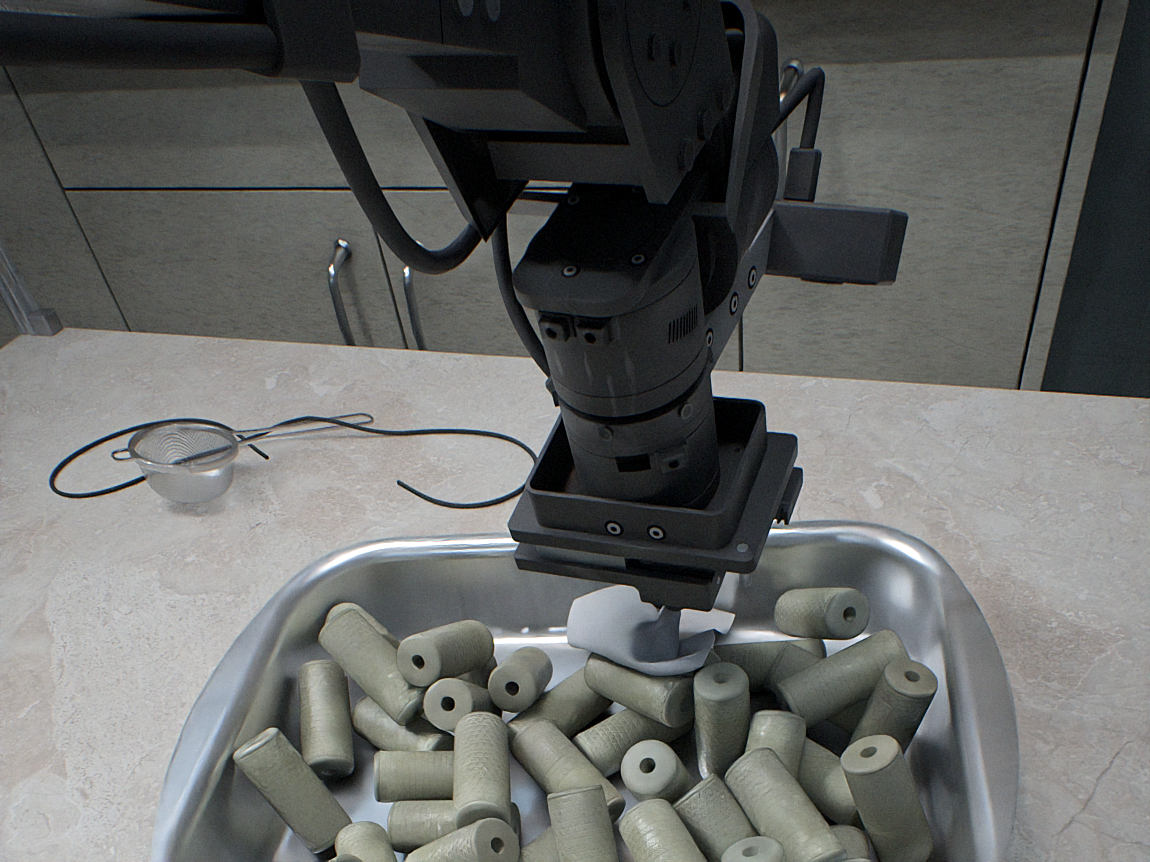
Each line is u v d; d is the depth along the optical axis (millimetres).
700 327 339
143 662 609
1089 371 1461
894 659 457
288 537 677
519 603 567
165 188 1113
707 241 340
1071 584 559
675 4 259
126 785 542
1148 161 1252
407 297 1066
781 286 977
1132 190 1280
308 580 540
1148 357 1425
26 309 925
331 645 489
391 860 460
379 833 470
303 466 734
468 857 419
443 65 242
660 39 254
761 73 321
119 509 725
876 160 871
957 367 982
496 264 353
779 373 1044
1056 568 569
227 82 996
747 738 475
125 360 884
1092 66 778
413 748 502
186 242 1148
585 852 426
